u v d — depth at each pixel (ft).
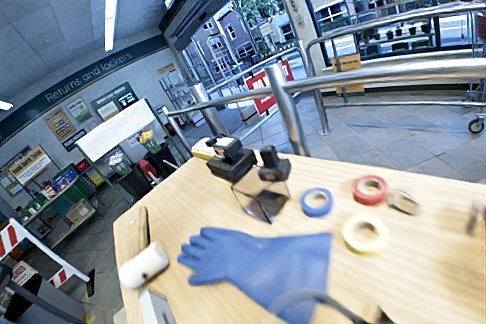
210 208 1.497
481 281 0.351
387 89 6.616
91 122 13.065
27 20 4.729
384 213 0.809
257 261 0.876
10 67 6.260
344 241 0.804
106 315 3.404
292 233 0.985
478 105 2.496
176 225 1.489
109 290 4.118
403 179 0.897
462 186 0.654
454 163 2.854
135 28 13.019
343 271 0.693
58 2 5.233
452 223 0.572
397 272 0.572
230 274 0.871
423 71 0.692
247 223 1.195
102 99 11.349
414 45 5.804
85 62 11.931
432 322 0.368
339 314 0.560
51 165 11.383
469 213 0.548
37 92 9.978
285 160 1.413
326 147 5.547
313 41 4.592
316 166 1.361
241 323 0.680
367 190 0.973
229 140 1.599
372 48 10.619
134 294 1.015
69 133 12.059
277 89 1.471
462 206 0.591
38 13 4.894
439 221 0.617
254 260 0.888
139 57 14.652
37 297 2.401
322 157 5.244
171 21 13.439
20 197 9.853
